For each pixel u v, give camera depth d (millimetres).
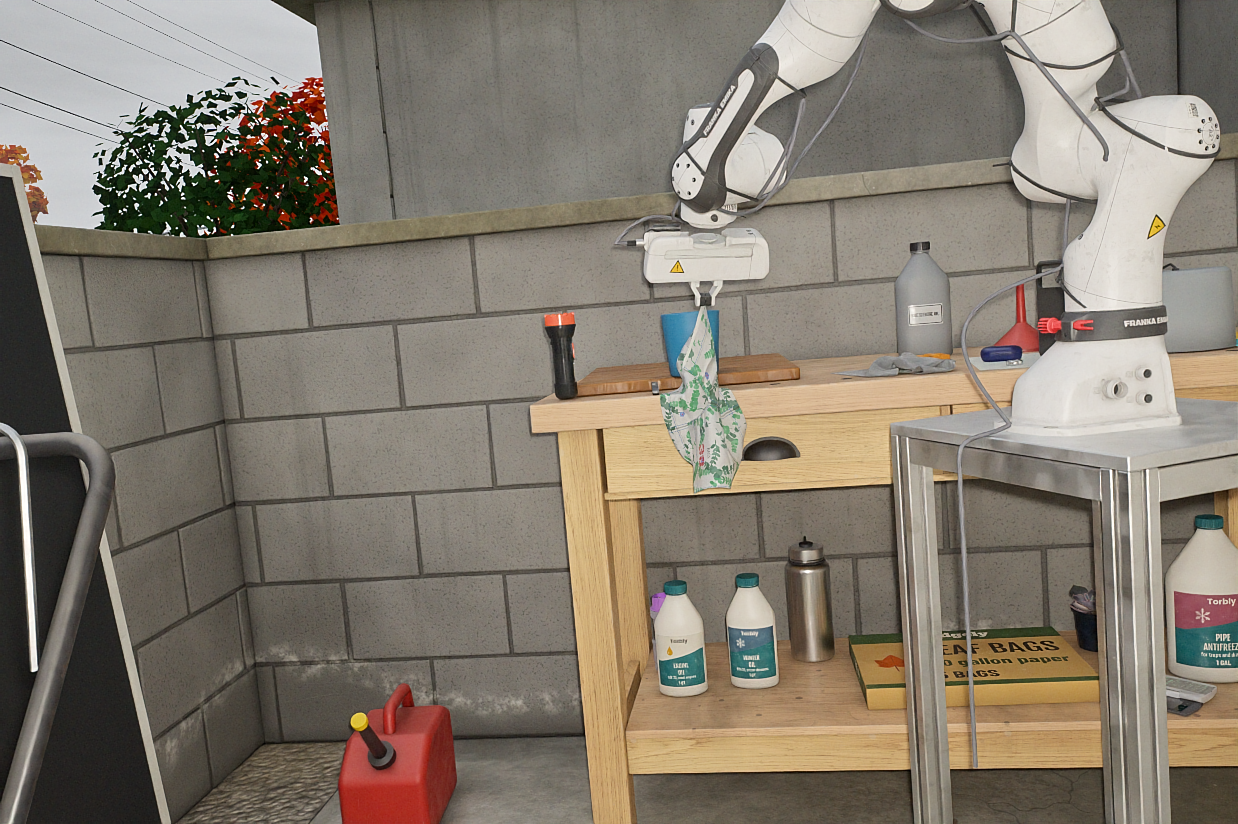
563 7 3302
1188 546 1936
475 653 2532
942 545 2344
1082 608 2113
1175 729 1790
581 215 2341
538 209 2353
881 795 2108
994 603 2344
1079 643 2141
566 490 1865
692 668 2049
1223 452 1131
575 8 3297
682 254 1672
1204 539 1919
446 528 2503
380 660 2573
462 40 3358
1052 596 2324
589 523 1866
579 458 1854
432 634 2541
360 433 2505
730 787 2195
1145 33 3080
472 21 3347
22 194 1873
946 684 1907
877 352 2313
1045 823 1955
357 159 3445
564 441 1854
